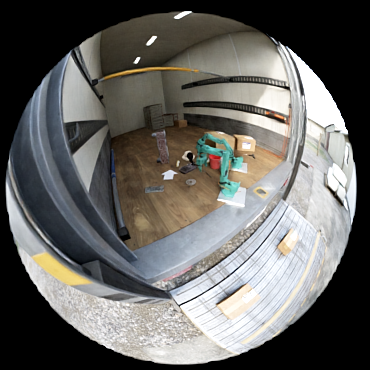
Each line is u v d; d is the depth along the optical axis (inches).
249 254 33.32
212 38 25.78
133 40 21.95
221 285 26.87
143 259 18.22
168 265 17.31
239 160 36.98
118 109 103.41
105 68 50.48
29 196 2.31
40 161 2.71
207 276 30.26
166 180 36.33
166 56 64.03
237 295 20.15
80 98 13.08
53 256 2.14
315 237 24.85
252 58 23.25
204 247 19.45
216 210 25.80
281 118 33.32
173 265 17.27
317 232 25.93
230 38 17.98
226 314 15.93
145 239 21.58
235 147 52.85
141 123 127.16
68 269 2.85
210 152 26.28
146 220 25.29
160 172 40.29
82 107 15.44
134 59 55.68
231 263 32.37
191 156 37.98
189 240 20.91
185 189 32.32
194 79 69.07
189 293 26.14
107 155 49.87
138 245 20.51
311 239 25.65
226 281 27.63
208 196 29.47
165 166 43.23
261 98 38.56
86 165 16.67
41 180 2.95
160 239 21.49
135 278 12.57
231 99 55.41
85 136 16.87
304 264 19.22
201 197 29.44
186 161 44.80
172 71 82.77
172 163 44.53
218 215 24.67
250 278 26.13
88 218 10.15
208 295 24.84
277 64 14.27
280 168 37.18
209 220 23.97
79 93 11.74
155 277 16.03
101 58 28.86
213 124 79.76
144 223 24.67
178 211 26.68
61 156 6.07
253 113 48.33
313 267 14.41
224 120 69.25
